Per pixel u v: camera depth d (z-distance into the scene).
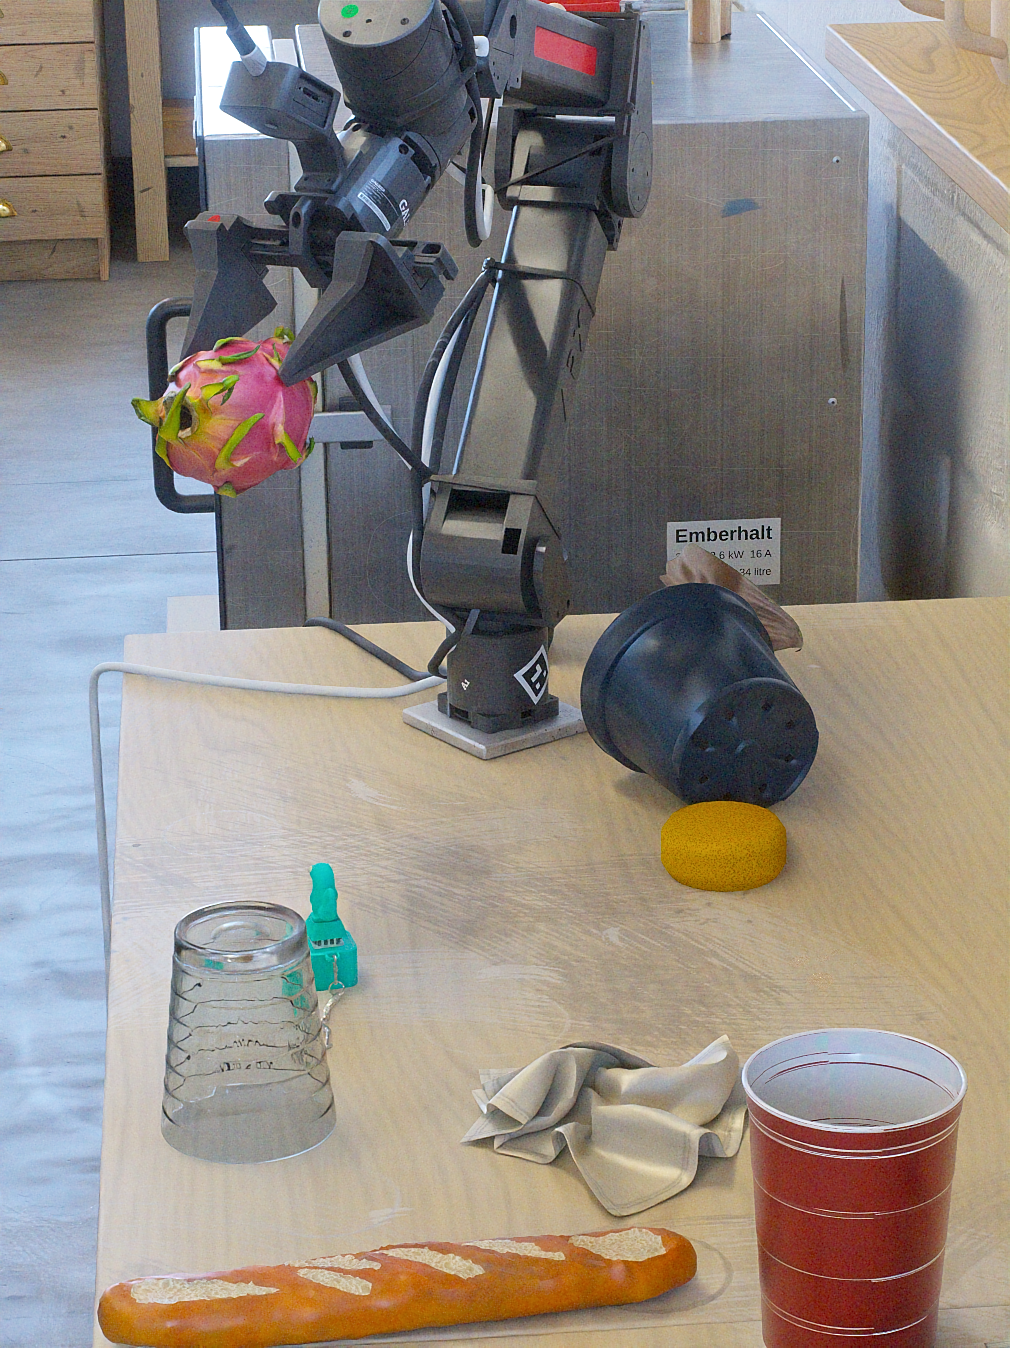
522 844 1.886
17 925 3.896
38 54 6.697
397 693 2.100
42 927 3.890
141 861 1.871
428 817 1.925
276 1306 1.382
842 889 1.821
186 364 1.725
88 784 4.302
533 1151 1.545
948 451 2.818
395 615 2.686
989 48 1.869
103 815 2.217
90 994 3.720
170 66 7.426
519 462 1.993
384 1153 1.549
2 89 6.714
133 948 1.763
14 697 4.604
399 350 2.614
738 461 2.669
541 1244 1.417
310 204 1.759
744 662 1.887
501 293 2.041
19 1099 3.487
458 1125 1.573
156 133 6.944
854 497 2.688
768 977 1.719
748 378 2.647
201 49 2.906
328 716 2.079
